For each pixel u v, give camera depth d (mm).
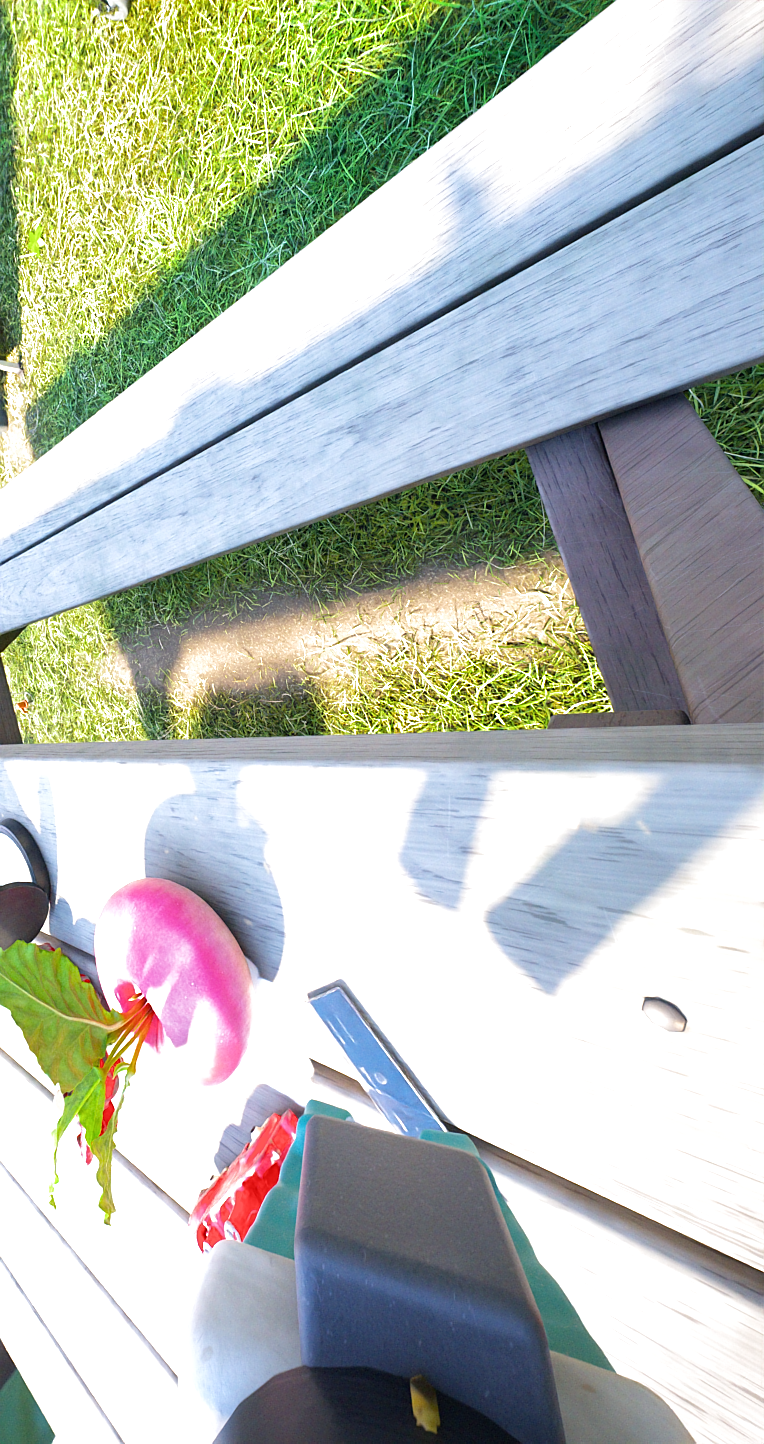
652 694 374
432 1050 186
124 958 229
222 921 237
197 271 1019
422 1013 187
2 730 1188
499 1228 78
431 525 811
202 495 586
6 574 917
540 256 363
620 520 373
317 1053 222
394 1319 69
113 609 1382
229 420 547
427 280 403
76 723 1580
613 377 337
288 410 499
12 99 1375
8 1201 518
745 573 212
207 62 968
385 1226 78
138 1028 231
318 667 975
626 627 379
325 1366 70
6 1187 517
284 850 220
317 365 473
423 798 176
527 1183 171
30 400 1515
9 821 389
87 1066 198
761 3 277
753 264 291
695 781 129
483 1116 176
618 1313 156
